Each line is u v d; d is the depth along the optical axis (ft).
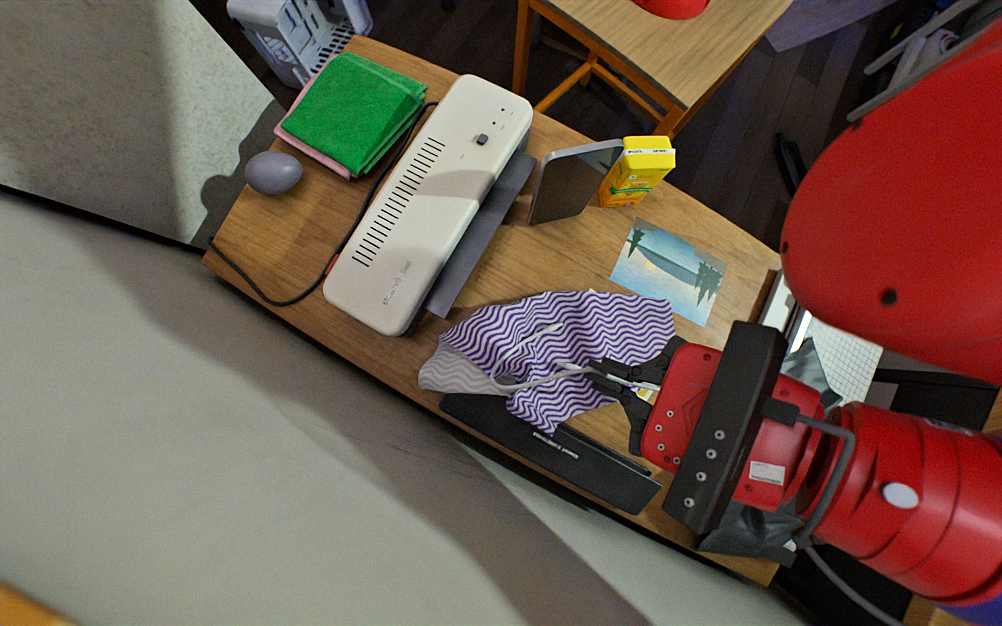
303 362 1.192
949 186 0.245
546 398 1.323
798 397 0.599
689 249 1.400
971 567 0.375
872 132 0.323
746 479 0.618
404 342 1.373
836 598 1.205
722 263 1.396
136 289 0.870
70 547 0.276
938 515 0.393
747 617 0.995
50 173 0.935
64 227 0.930
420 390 1.359
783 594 1.468
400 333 1.185
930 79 0.283
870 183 0.316
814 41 4.124
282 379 0.959
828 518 0.490
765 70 4.077
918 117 0.280
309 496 0.571
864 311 0.303
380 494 0.705
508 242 1.402
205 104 1.287
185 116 1.236
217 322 1.044
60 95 0.878
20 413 0.359
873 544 0.447
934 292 0.243
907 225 0.271
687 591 0.997
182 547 0.340
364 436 0.927
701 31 1.827
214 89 1.285
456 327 1.265
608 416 1.351
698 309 1.381
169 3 0.979
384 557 0.532
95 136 0.988
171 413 0.535
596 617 0.653
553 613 0.605
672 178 3.940
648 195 1.419
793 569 2.260
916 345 0.292
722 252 1.401
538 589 0.662
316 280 1.376
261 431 0.665
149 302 0.854
